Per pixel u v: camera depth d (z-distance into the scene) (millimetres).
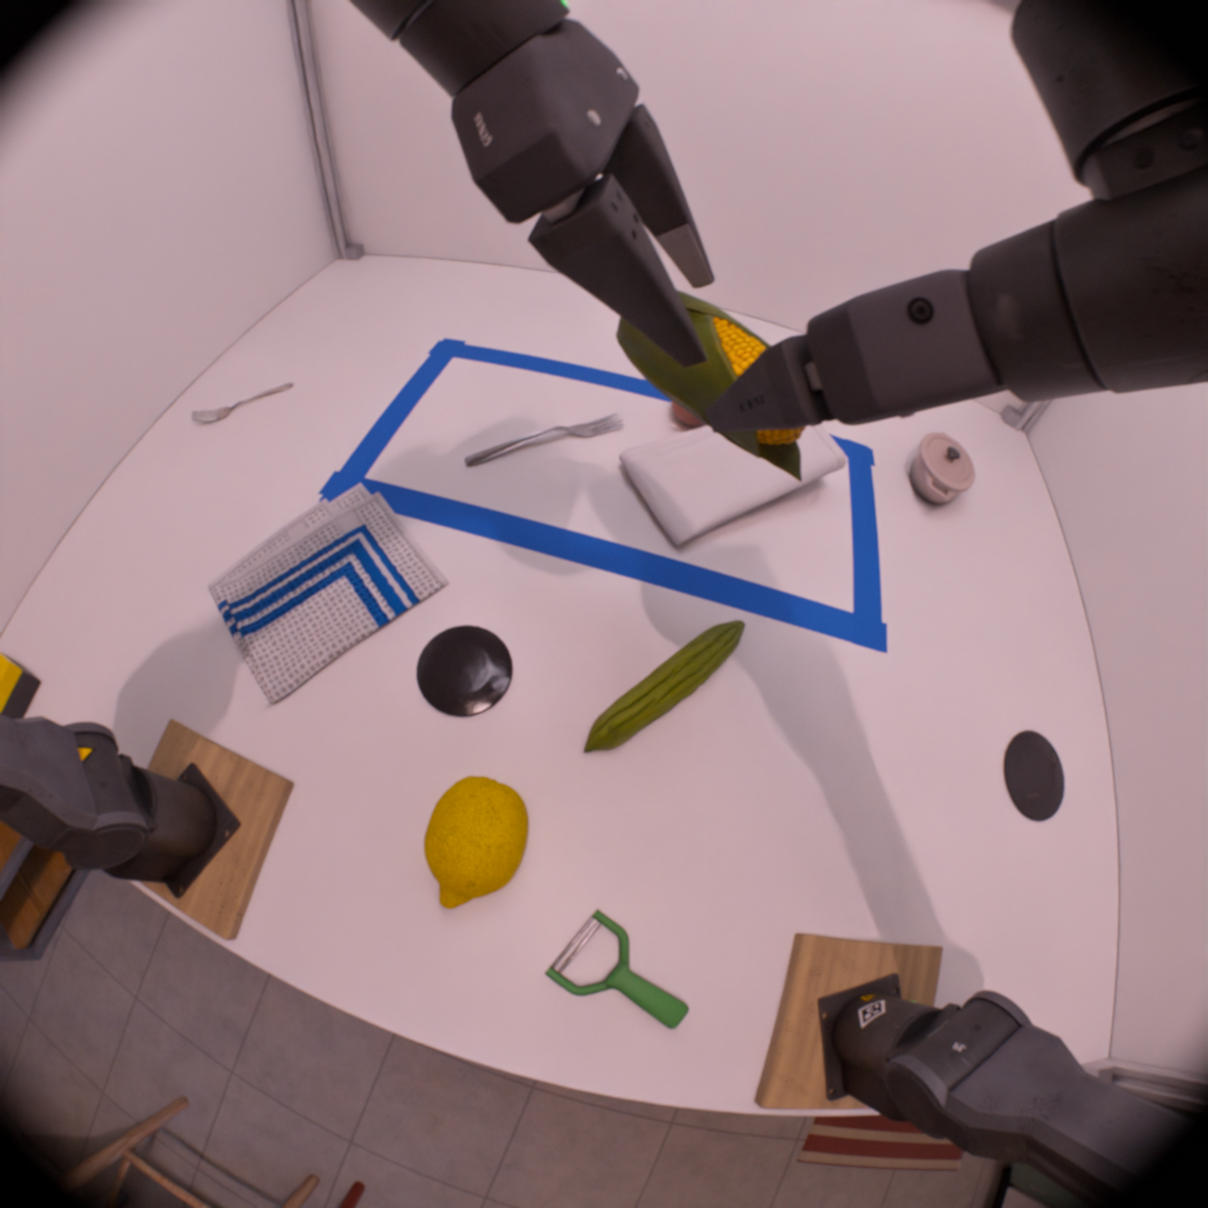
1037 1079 140
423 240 813
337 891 344
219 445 567
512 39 101
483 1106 731
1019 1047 167
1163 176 52
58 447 434
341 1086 710
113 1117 530
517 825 335
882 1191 613
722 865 382
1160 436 431
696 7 400
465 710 425
